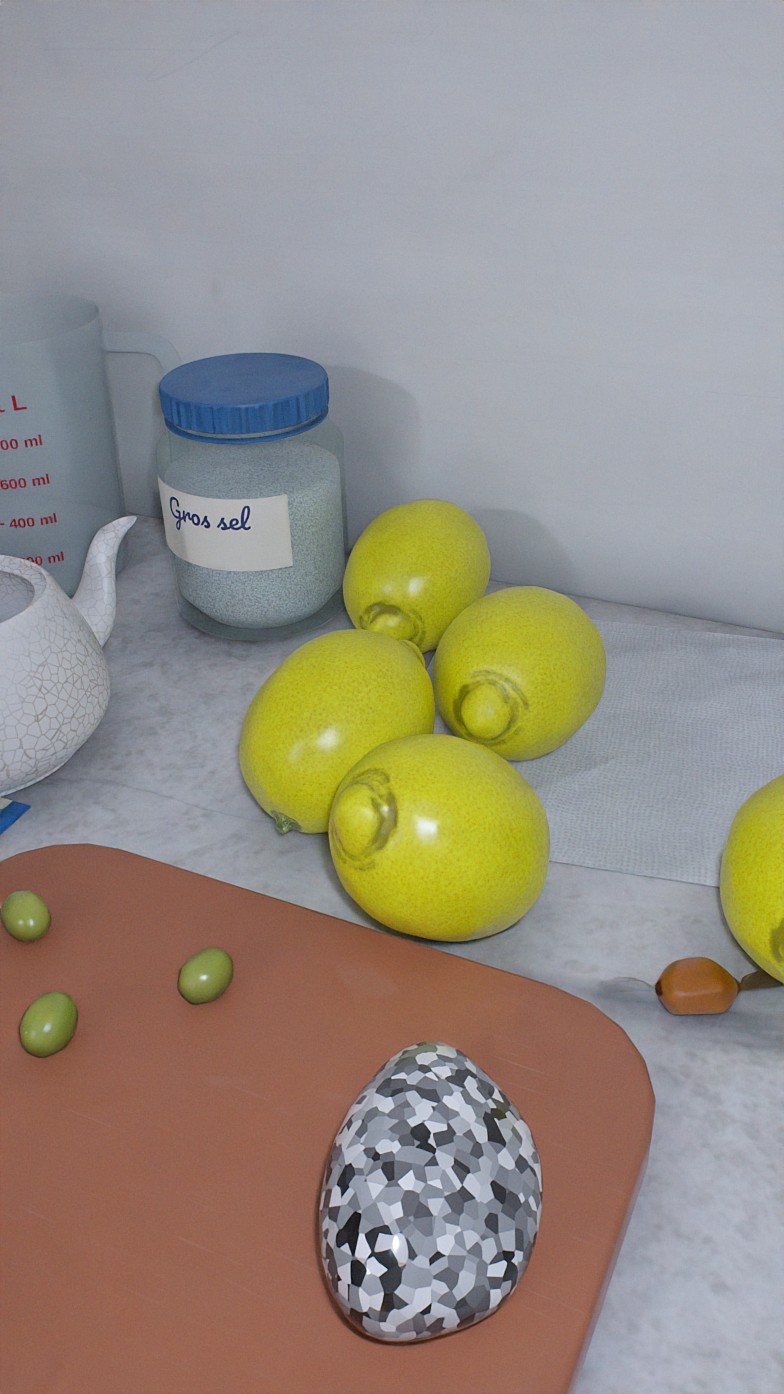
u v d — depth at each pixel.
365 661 0.475
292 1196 0.334
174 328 0.704
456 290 0.615
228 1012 0.392
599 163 0.553
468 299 0.615
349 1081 0.367
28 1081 0.371
